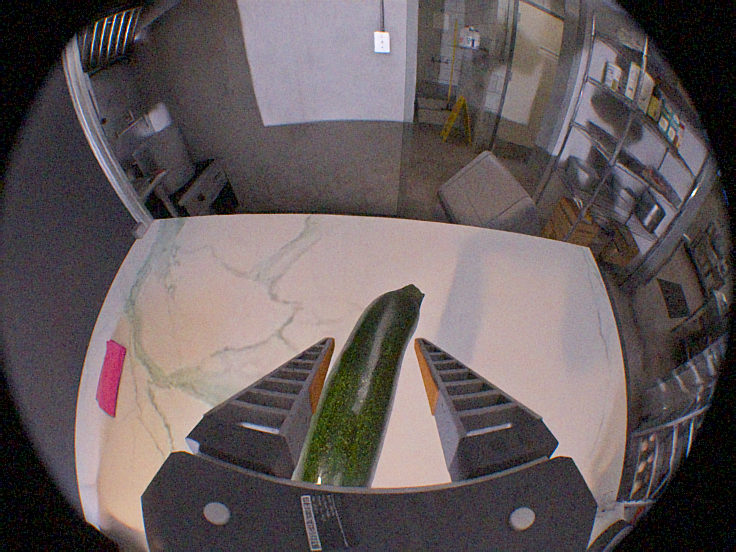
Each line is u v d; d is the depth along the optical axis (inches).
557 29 29.78
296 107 44.75
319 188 64.98
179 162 42.83
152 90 33.57
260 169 60.39
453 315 14.24
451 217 34.44
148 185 28.97
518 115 71.66
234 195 65.27
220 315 14.70
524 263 16.20
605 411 8.62
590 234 40.14
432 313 14.40
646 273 39.04
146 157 34.85
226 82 37.54
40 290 6.04
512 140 82.59
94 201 12.61
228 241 18.51
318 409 4.41
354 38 30.44
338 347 13.47
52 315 7.52
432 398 3.30
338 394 4.29
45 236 6.46
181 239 19.20
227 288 15.90
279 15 24.94
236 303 15.21
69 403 7.10
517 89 61.97
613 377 9.86
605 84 17.40
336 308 14.85
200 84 36.53
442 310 14.48
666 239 26.92
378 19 26.32
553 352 12.11
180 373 12.21
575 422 9.02
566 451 8.05
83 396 9.07
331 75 37.97
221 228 19.50
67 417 5.97
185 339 13.62
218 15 21.46
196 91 37.97
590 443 7.69
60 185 7.25
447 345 13.21
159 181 31.82
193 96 39.02
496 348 12.81
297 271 16.49
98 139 10.05
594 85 21.17
